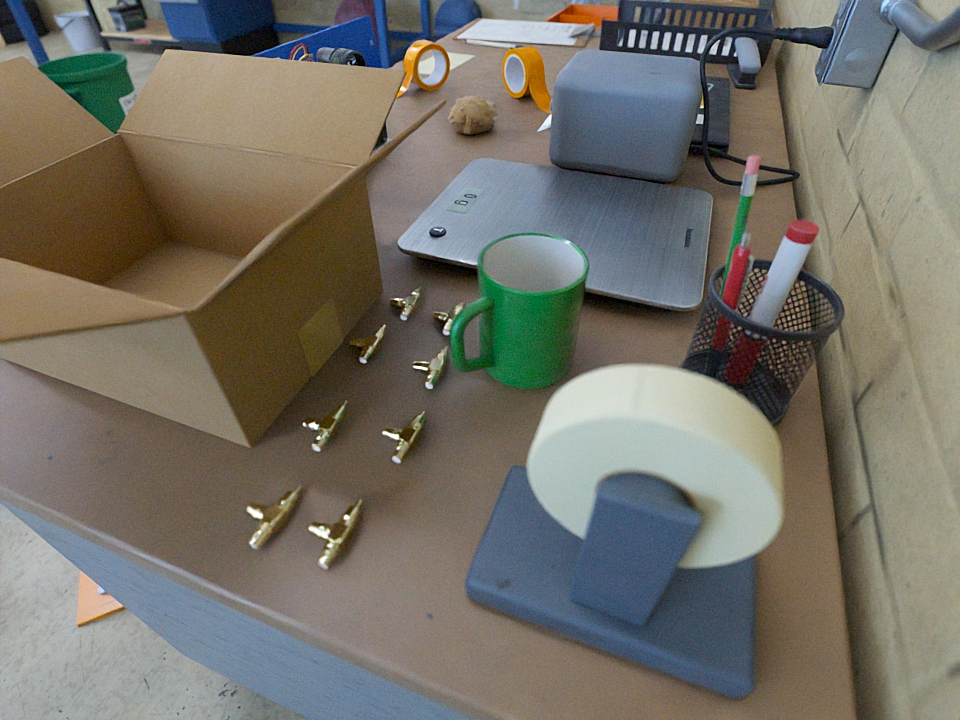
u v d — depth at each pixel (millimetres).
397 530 327
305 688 570
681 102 573
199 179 493
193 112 479
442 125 830
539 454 227
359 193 423
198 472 359
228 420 354
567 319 370
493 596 279
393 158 739
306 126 446
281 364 381
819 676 264
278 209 481
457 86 977
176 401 365
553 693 261
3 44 4400
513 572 284
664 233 541
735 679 246
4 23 4416
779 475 198
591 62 622
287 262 359
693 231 543
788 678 264
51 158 446
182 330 298
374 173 704
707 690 261
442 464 362
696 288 471
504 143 774
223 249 548
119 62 2323
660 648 256
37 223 443
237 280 319
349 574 307
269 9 3925
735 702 257
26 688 905
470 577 283
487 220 564
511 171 652
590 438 208
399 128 823
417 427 373
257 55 926
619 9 1262
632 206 583
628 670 268
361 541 322
